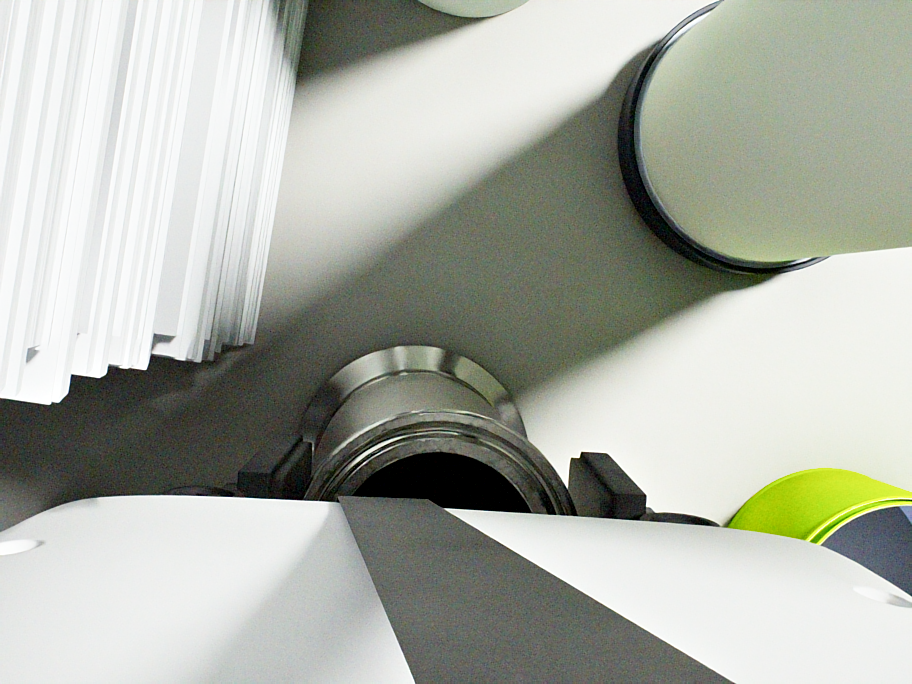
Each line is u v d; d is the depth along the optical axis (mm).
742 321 272
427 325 265
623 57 268
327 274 263
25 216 82
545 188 267
